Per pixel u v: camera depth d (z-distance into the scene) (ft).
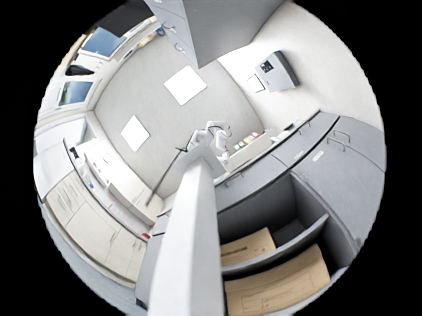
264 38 1.415
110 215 3.011
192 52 1.663
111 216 3.029
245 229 1.882
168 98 5.936
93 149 4.835
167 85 5.514
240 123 6.635
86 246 1.013
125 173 6.011
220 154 7.419
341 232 0.273
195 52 1.584
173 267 0.402
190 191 1.098
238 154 5.234
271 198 1.556
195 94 5.828
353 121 0.607
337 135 0.914
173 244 0.582
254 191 1.562
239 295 0.515
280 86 2.353
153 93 5.729
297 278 0.337
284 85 2.162
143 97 5.767
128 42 2.767
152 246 1.735
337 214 0.421
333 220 0.457
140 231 5.176
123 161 7.290
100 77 3.528
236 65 3.918
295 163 1.393
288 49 1.174
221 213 1.694
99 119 5.939
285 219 1.880
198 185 1.112
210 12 0.506
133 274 1.813
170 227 0.768
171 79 5.374
